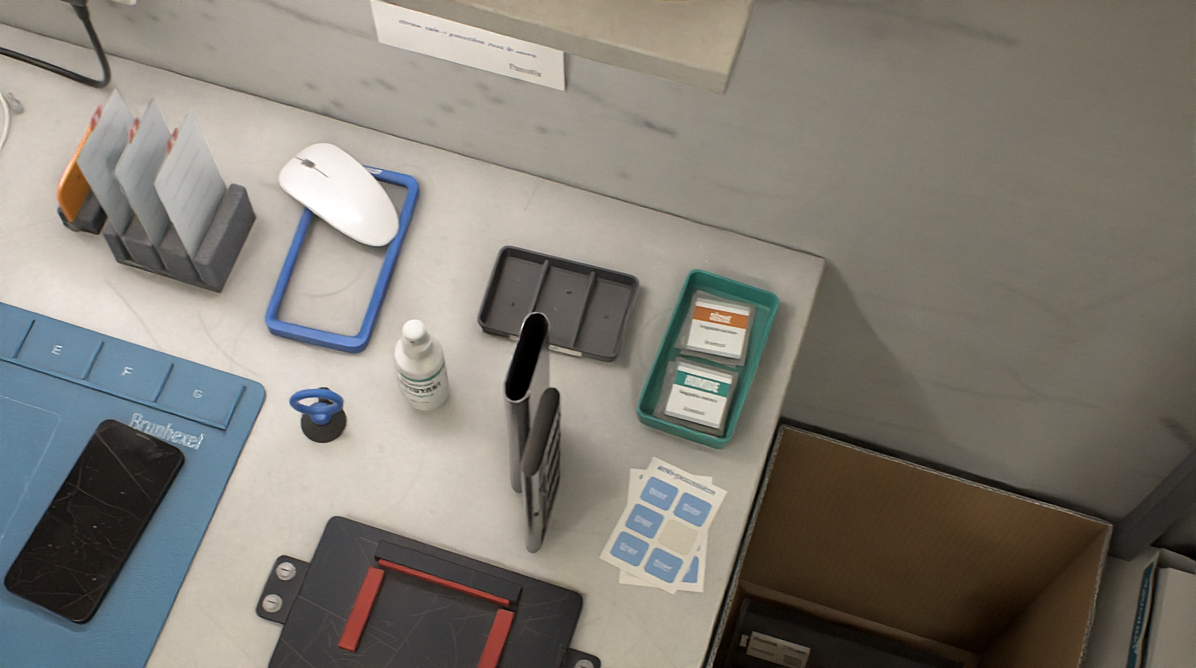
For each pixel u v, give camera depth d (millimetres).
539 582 1153
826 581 1890
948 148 1090
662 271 1264
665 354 1231
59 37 1359
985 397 1396
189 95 1332
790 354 1234
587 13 827
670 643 1145
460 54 1176
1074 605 1530
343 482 1195
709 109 1141
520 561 1170
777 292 1256
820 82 1070
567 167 1277
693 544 1173
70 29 1340
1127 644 1489
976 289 1241
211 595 1161
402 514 1185
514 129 1252
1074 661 1461
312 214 1276
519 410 1043
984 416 1430
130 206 1231
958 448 1506
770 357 1234
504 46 1148
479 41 1153
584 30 823
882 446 1557
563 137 1239
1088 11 927
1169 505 1385
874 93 1062
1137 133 1011
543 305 1249
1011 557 1642
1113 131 1017
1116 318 1213
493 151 1293
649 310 1250
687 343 1231
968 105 1041
